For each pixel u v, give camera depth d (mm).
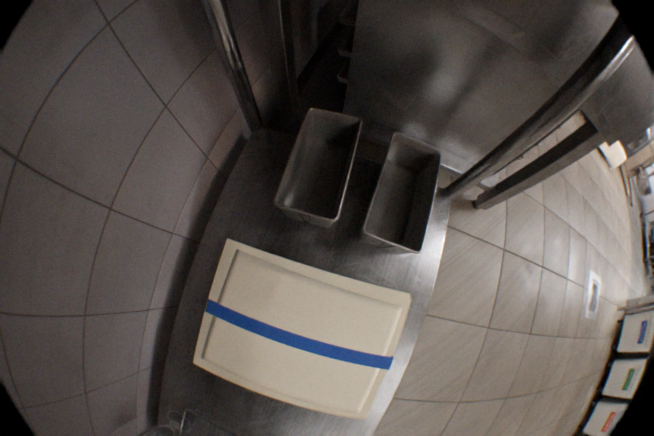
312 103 635
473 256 662
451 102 438
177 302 523
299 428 355
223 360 379
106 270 262
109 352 258
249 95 421
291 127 660
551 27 100
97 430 133
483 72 318
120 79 186
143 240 353
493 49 258
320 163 513
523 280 636
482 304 618
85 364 181
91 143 183
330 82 662
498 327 592
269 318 407
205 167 501
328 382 374
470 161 597
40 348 83
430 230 479
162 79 265
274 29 331
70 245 178
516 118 367
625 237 688
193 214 513
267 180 502
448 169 598
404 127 595
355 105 585
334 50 713
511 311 606
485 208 661
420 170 502
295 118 626
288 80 469
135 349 346
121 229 288
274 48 381
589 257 652
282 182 400
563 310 586
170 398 353
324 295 422
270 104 715
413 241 413
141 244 349
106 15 98
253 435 343
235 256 437
